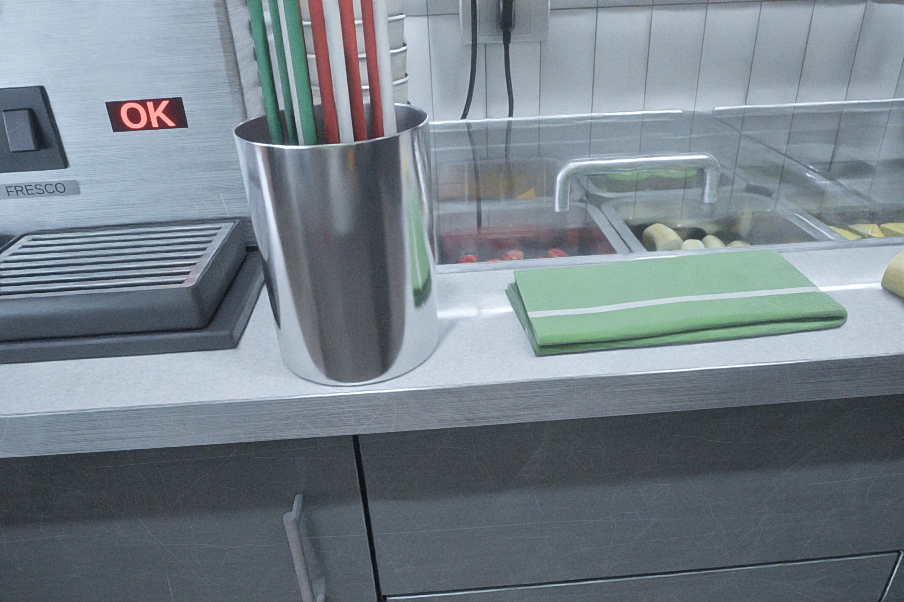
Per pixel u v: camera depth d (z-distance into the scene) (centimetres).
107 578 45.2
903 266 42.6
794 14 86.4
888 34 88.3
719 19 86.2
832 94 91.8
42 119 45.7
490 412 37.8
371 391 36.6
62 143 46.9
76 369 39.9
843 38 88.2
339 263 33.2
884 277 43.8
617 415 38.5
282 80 34.5
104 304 39.5
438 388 36.8
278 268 34.5
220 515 43.0
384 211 32.7
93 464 40.3
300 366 37.4
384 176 31.9
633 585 49.0
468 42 84.8
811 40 88.5
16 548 43.4
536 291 43.2
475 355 39.5
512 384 36.9
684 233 67.4
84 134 46.7
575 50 86.9
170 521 43.0
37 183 48.2
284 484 42.0
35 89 44.7
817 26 87.5
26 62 44.2
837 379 38.3
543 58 87.6
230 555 44.8
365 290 34.2
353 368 36.3
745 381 37.9
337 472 41.8
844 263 48.6
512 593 48.5
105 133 46.8
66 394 37.5
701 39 87.7
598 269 45.9
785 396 38.6
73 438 36.9
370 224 32.6
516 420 38.2
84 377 39.0
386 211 32.8
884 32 88.1
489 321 43.1
